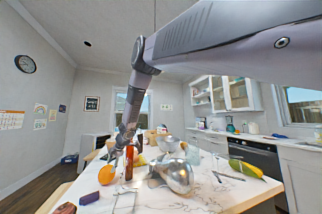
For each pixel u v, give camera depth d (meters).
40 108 1.837
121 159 0.649
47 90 1.977
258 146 1.289
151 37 0.165
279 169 1.108
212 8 0.069
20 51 1.458
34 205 1.222
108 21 1.614
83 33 1.842
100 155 0.719
